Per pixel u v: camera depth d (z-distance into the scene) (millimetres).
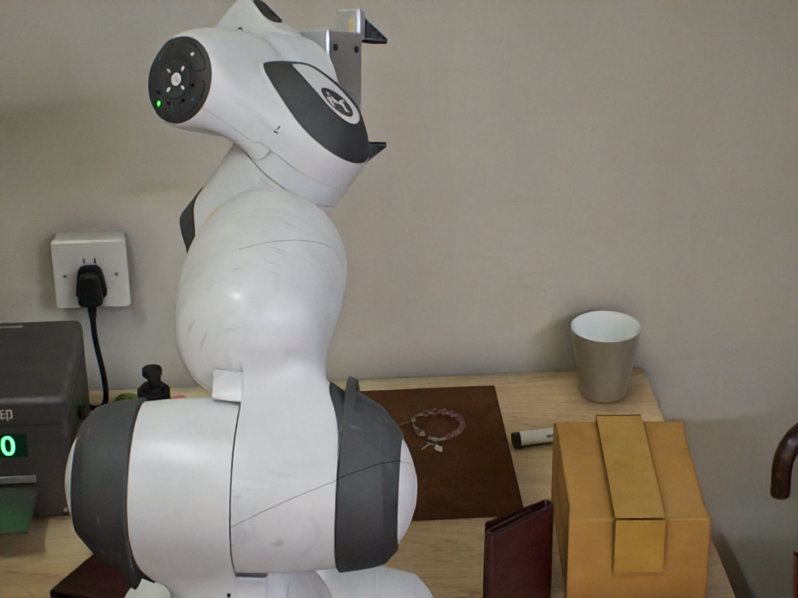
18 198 2097
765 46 2082
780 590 2421
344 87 1603
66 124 2062
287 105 1406
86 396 2063
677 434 1882
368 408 1120
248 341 1112
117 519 1093
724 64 2088
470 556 1876
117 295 2121
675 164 2139
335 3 2023
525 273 2187
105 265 2103
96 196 2103
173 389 2210
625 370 2150
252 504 1085
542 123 2104
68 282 2109
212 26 2024
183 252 2142
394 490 1098
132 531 1099
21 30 2011
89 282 2081
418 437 2098
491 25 2047
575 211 2156
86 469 1096
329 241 1205
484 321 2212
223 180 1437
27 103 2048
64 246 2089
